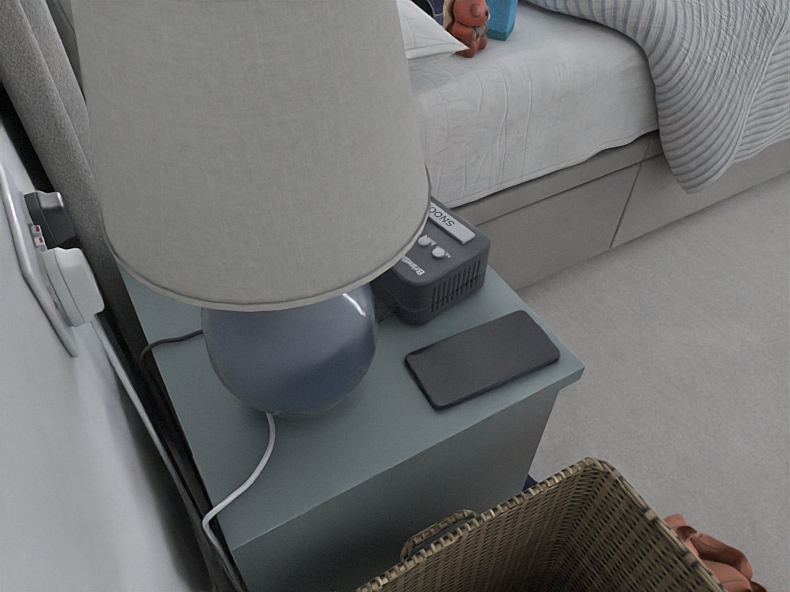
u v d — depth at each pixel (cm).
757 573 108.2
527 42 107.9
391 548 78.1
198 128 32.7
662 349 140.1
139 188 36.3
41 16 64.0
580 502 72.3
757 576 107.8
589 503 71.7
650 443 124.3
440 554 61.7
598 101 113.2
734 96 116.3
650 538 64.2
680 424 127.3
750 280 154.9
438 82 97.5
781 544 111.6
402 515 72.5
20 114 65.0
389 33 35.7
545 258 142.3
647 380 134.4
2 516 18.9
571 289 152.0
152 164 34.8
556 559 83.2
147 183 35.8
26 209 47.3
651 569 65.8
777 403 131.1
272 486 57.7
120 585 31.0
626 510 66.0
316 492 57.4
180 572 58.5
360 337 54.4
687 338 142.3
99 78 33.8
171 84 31.5
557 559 83.0
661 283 153.8
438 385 64.2
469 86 98.8
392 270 66.9
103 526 32.6
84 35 33.2
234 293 38.9
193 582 66.7
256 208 35.5
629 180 138.3
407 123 40.1
